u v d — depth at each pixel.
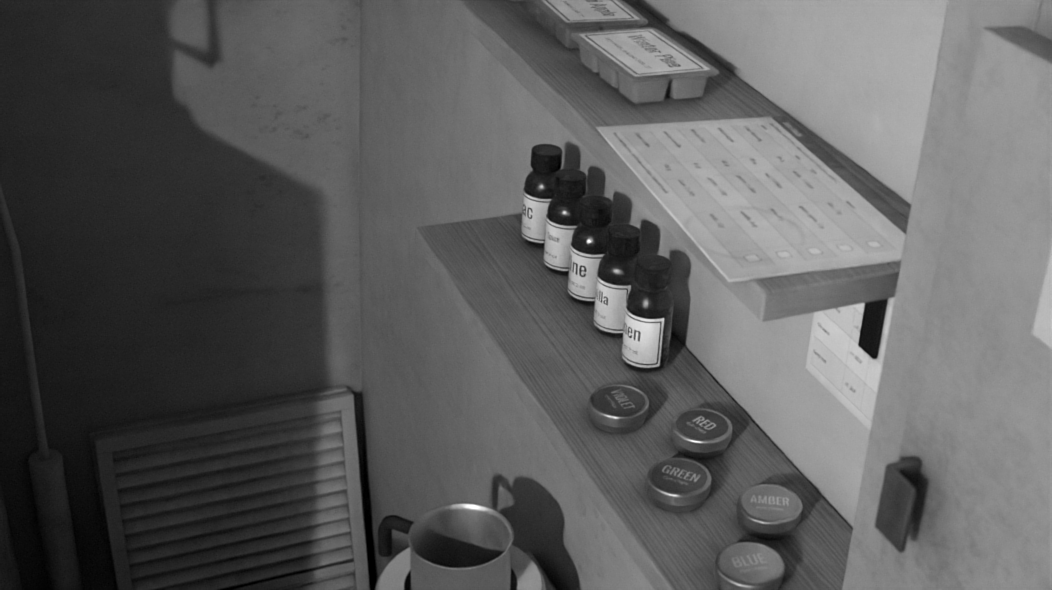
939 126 0.682
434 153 1.695
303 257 2.030
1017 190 0.602
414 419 1.930
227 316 1.995
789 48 0.972
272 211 1.970
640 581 1.313
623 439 1.024
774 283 0.744
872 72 0.892
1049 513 0.610
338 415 2.135
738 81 1.023
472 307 1.157
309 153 1.968
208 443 2.025
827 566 0.932
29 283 1.793
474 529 1.361
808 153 0.916
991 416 0.636
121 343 1.910
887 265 0.787
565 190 1.203
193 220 1.903
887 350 0.743
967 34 0.656
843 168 0.902
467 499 1.761
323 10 1.891
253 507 2.084
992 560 0.648
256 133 1.907
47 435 1.895
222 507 2.060
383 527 1.321
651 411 1.064
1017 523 0.629
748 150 0.903
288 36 1.876
